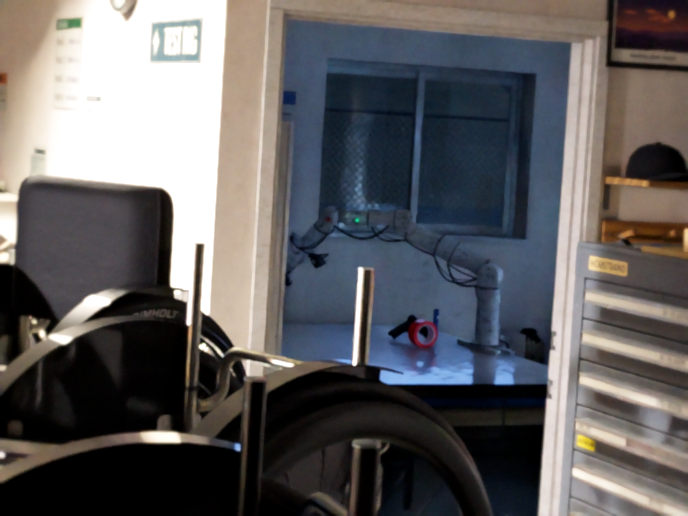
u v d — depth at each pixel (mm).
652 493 3601
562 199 5422
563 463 3954
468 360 7001
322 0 4919
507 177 9589
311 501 1650
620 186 5369
